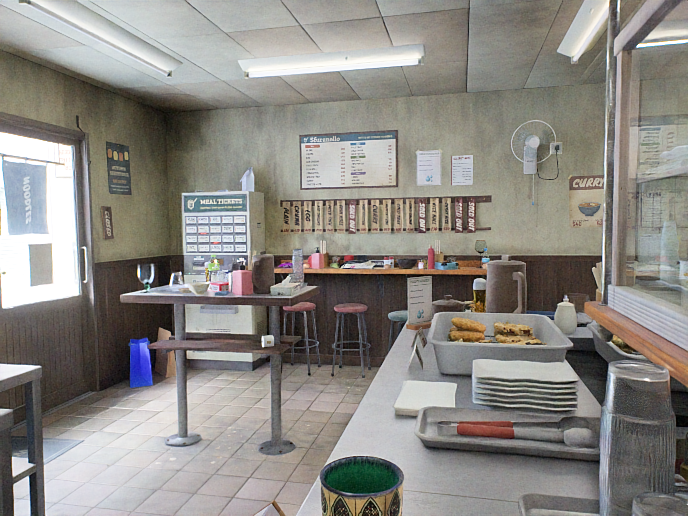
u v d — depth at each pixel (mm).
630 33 812
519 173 4400
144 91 4303
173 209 5128
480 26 2974
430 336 1169
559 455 733
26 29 2960
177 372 3149
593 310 924
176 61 3502
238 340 3117
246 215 4556
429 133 4541
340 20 2858
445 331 1476
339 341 4842
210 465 2851
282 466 2826
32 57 3439
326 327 4862
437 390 1003
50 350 3774
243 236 4566
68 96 3844
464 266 4532
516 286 1591
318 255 4517
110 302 4296
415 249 4633
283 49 3312
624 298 833
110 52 3345
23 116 3455
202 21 2854
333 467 583
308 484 2626
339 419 3496
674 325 639
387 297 4716
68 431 3361
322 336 4875
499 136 4416
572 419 815
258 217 4756
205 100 4621
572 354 1477
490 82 4147
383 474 587
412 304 1642
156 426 3419
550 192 4357
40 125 3595
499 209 4454
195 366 4795
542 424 812
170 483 2658
